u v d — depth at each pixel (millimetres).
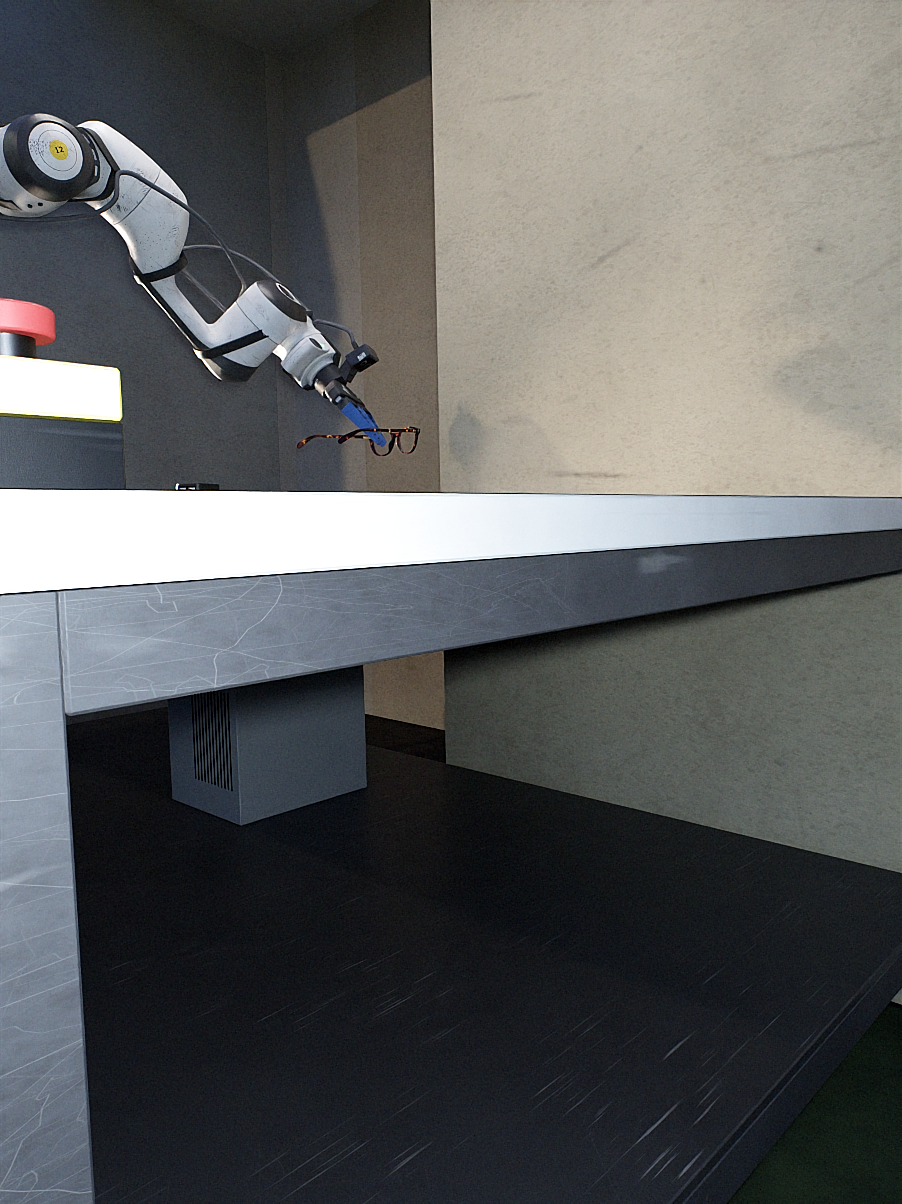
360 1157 692
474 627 454
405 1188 659
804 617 1367
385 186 3037
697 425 1462
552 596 501
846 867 1235
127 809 1542
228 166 3215
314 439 3410
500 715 1808
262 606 360
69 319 2832
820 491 1335
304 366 1503
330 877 1233
